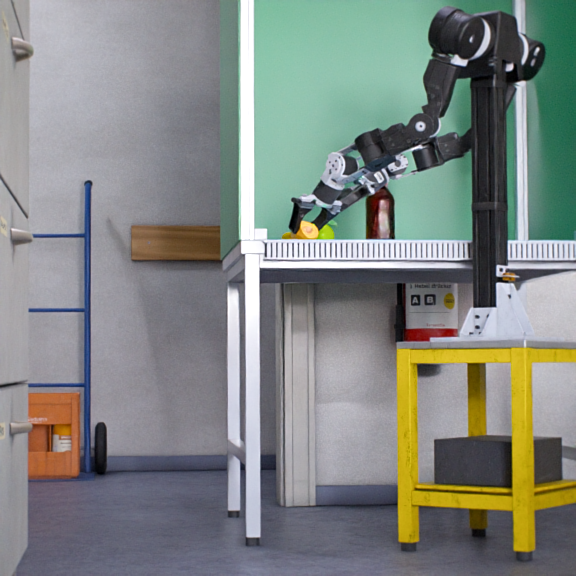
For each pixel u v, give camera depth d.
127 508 4.332
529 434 3.171
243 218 3.456
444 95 3.330
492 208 3.394
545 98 4.028
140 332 5.877
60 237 5.658
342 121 4.192
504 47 3.401
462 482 3.307
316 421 4.406
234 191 3.590
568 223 3.816
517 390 3.174
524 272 4.078
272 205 4.158
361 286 4.442
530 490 3.165
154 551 3.336
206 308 5.910
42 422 5.365
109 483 5.244
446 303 4.286
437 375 4.452
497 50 3.372
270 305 5.938
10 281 2.309
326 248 3.443
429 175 4.209
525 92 4.220
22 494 2.589
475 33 3.302
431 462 4.436
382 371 4.435
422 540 3.524
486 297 3.396
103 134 5.902
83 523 3.929
